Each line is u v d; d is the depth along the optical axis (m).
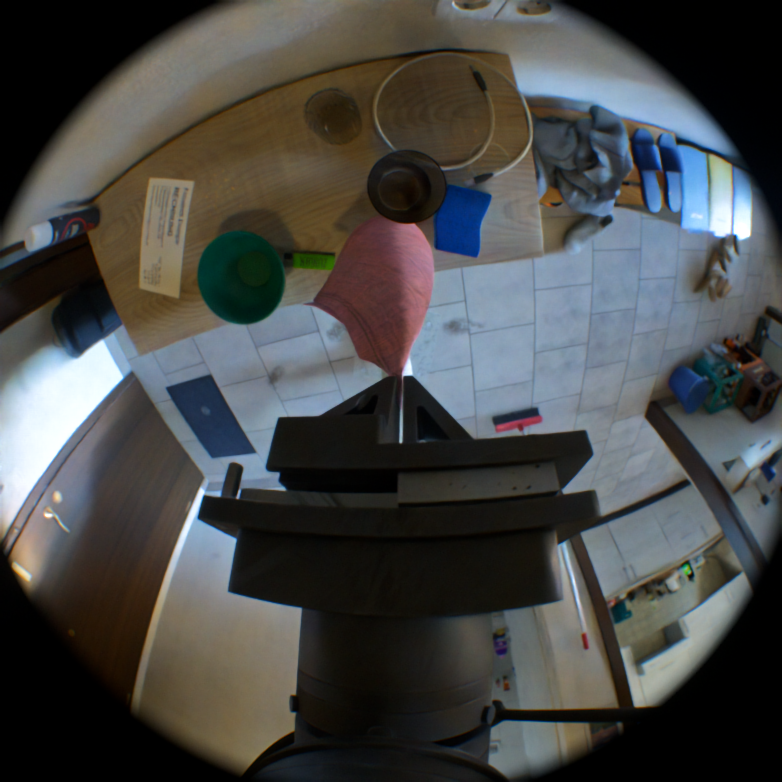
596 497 0.061
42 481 0.741
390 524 0.065
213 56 0.159
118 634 0.796
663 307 1.343
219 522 0.069
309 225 0.419
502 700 1.716
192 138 0.315
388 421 0.094
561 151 0.516
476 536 0.063
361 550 0.065
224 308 0.432
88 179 0.258
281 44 0.185
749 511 0.808
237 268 0.442
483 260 0.454
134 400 1.485
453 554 0.062
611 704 0.510
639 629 1.758
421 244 0.269
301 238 0.429
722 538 1.792
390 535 0.063
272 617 1.193
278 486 1.946
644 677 1.179
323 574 0.062
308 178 0.378
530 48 0.236
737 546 0.766
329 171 0.374
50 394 0.889
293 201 0.396
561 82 0.358
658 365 1.571
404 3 0.144
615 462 2.090
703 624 1.231
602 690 0.587
